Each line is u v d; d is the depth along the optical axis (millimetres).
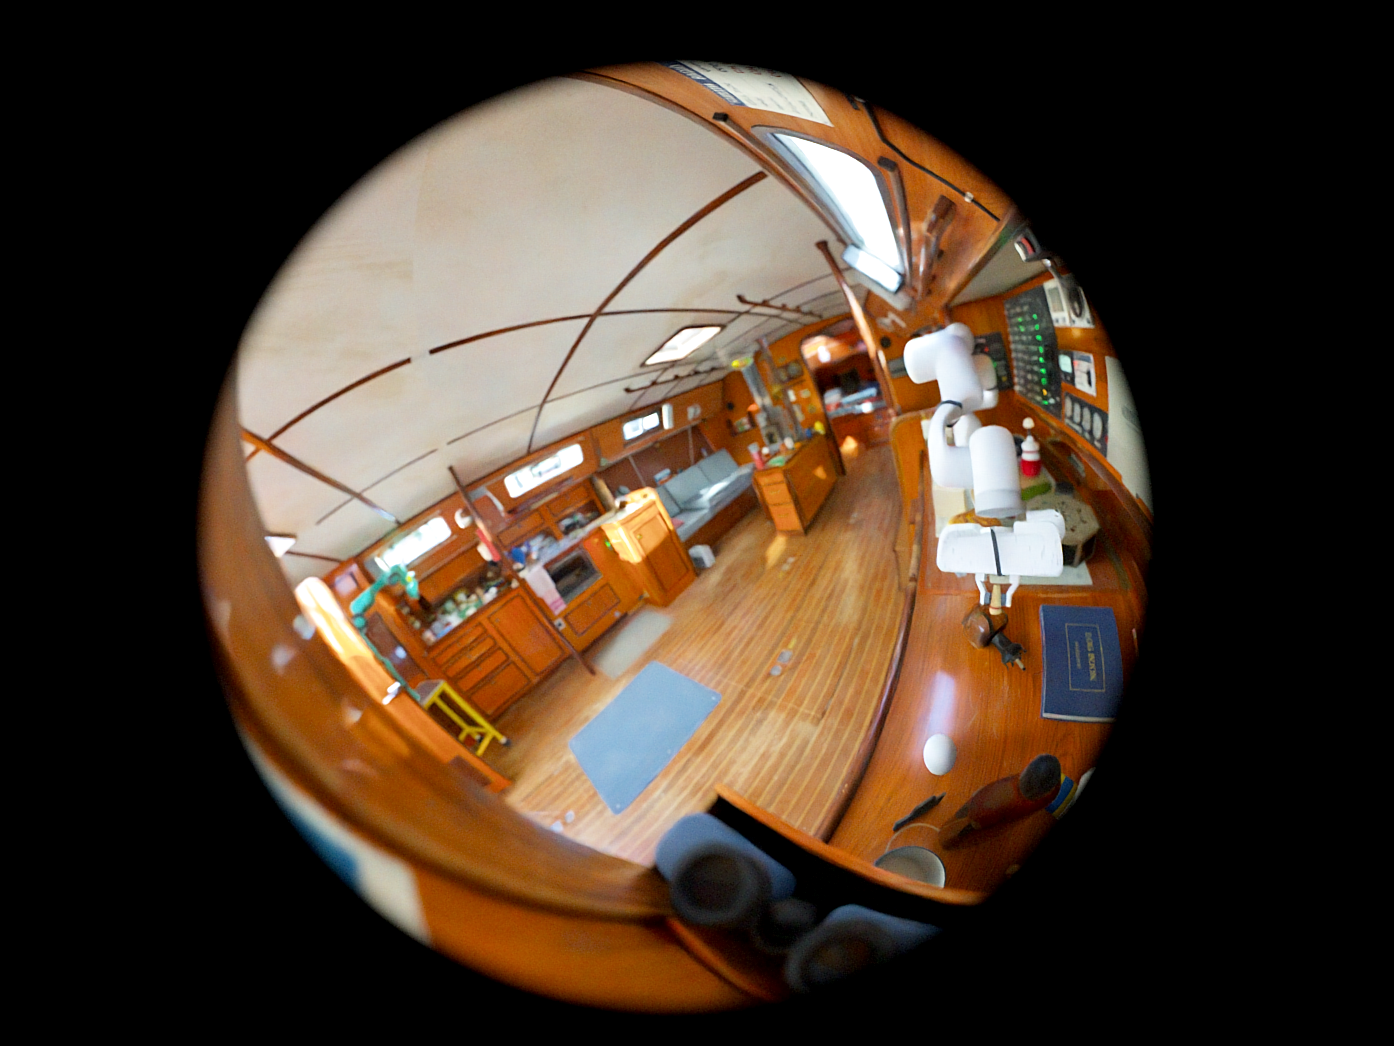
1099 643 123
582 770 1308
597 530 2548
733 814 170
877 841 182
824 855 93
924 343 385
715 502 3291
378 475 1010
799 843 106
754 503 3872
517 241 388
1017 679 221
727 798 154
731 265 880
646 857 766
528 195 271
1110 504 206
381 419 694
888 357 2221
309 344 227
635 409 3073
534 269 517
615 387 2141
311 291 137
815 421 3167
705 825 120
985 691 247
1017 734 167
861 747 289
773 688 1334
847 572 1820
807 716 1099
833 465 3002
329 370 338
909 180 115
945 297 465
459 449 1458
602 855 100
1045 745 123
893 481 2568
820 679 1238
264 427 248
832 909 91
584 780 1238
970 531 303
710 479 4111
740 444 4203
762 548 2747
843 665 1234
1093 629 144
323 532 925
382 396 601
